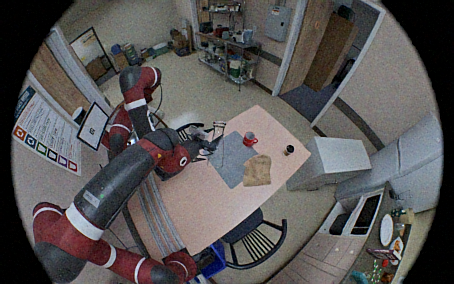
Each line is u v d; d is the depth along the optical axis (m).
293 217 1.380
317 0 0.710
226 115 2.089
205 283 0.548
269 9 1.068
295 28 1.118
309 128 1.986
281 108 2.181
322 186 1.500
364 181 0.966
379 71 0.621
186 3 2.030
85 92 0.941
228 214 0.775
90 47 2.336
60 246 0.064
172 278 0.343
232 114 2.098
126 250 0.370
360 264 0.384
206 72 2.744
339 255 0.609
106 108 1.334
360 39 1.507
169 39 3.516
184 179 0.878
